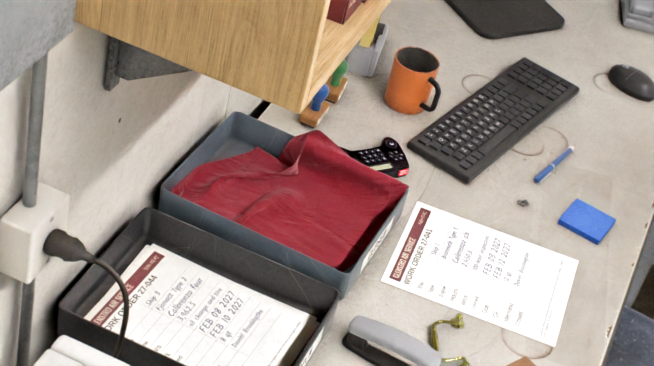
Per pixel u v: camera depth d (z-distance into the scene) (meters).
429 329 1.951
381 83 2.427
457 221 2.158
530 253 2.132
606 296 2.090
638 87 2.550
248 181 2.125
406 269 2.042
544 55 2.619
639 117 2.513
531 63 2.544
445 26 2.628
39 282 1.724
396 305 1.977
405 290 2.005
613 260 2.163
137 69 1.635
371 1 1.604
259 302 1.913
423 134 2.301
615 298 2.090
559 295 2.067
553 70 2.582
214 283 1.925
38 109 1.449
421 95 2.340
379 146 2.238
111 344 1.753
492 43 2.614
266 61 1.407
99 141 1.727
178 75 1.918
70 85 1.566
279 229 2.050
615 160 2.386
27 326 1.684
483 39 2.619
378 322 1.870
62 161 1.635
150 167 1.964
